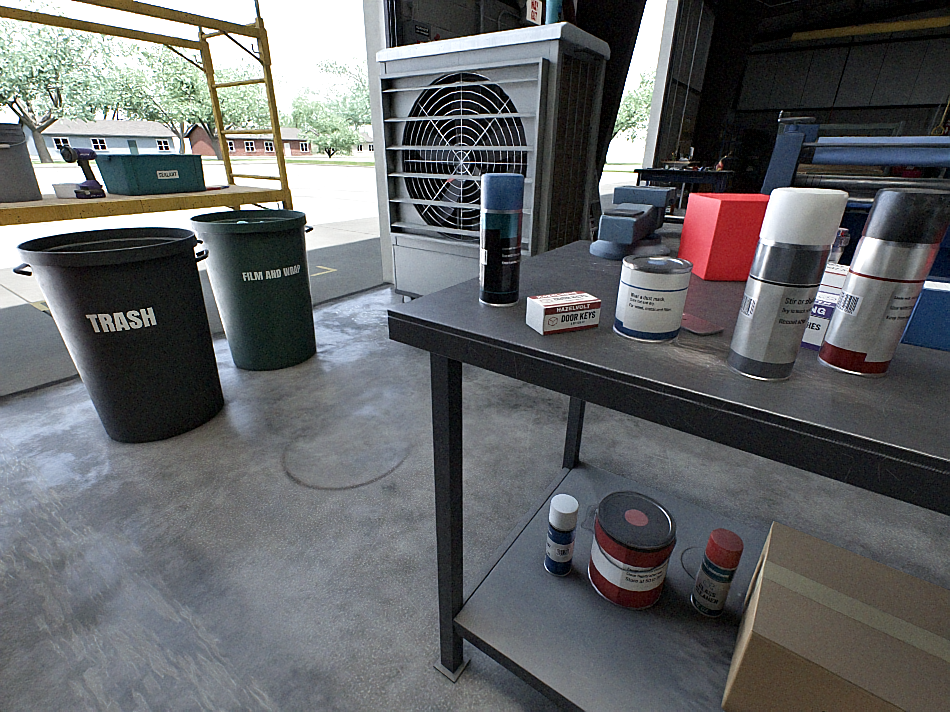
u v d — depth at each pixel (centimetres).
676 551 115.0
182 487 163.6
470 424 203.1
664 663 89.8
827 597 78.9
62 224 702.9
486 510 154.7
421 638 114.0
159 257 166.3
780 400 45.8
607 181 1851.3
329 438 192.2
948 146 301.1
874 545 142.7
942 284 85.9
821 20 1401.2
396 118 282.3
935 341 58.0
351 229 688.2
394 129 290.1
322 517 151.0
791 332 47.0
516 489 164.5
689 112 1072.9
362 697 101.6
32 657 108.8
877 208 46.7
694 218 93.0
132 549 138.2
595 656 90.9
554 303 60.9
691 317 66.9
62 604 121.4
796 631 73.3
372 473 171.7
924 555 139.3
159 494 160.2
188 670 106.5
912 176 1199.7
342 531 145.6
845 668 68.2
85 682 103.9
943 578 131.8
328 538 142.9
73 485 164.0
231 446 186.3
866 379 50.3
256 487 164.0
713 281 87.8
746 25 1033.5
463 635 98.9
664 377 50.2
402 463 177.4
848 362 51.1
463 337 63.6
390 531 145.8
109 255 155.3
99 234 193.0
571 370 55.1
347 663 108.3
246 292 228.6
